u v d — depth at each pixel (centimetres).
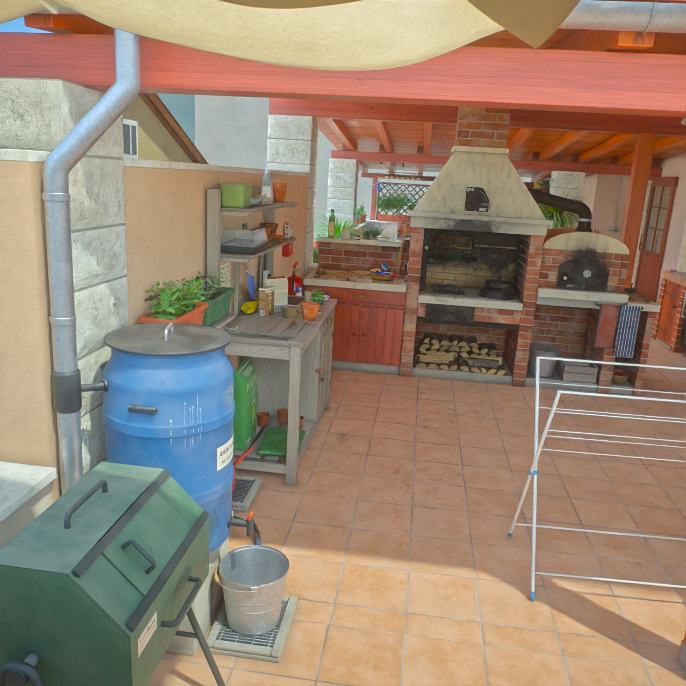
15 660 153.9
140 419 220.6
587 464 440.7
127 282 268.1
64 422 217.5
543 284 587.5
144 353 215.4
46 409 215.8
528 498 387.6
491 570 312.6
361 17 105.8
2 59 220.3
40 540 157.7
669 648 264.7
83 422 239.4
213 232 355.0
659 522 367.4
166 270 308.5
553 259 581.0
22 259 203.0
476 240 642.5
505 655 256.0
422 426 492.6
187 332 244.7
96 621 147.9
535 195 593.0
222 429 236.4
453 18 111.2
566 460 445.3
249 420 400.8
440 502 376.8
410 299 599.0
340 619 271.8
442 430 486.9
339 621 270.5
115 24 118.8
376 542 331.4
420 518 357.5
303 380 446.9
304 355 442.3
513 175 577.3
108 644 149.1
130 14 112.0
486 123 576.5
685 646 253.5
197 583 183.6
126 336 234.4
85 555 153.0
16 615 150.5
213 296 343.1
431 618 275.6
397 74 205.3
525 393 585.9
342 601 283.5
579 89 199.5
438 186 582.9
